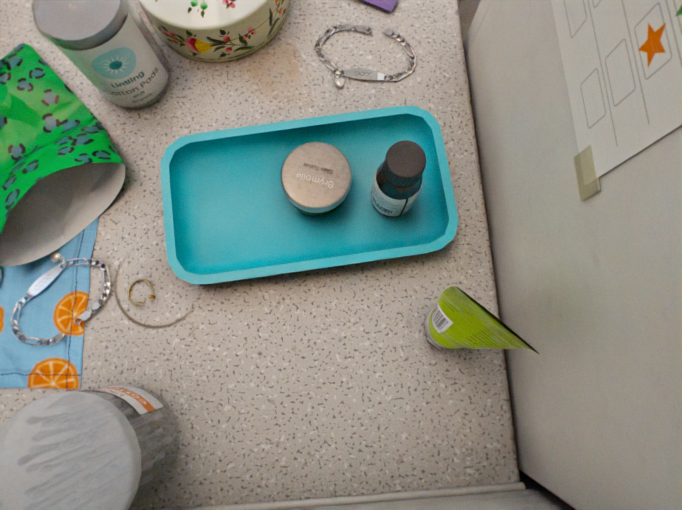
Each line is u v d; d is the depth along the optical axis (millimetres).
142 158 367
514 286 322
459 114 373
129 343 342
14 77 367
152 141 370
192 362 340
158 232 357
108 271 348
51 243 352
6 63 372
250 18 347
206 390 336
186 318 345
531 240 289
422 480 325
